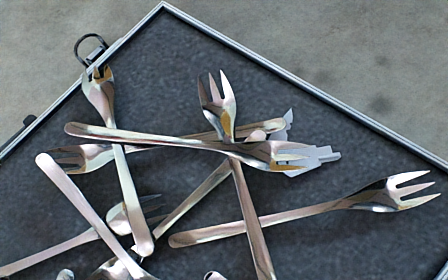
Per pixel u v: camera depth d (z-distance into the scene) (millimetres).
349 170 356
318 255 336
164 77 411
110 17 530
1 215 383
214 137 378
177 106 398
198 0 521
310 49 478
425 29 468
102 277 348
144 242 342
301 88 392
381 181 346
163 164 380
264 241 338
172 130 390
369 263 330
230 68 405
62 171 372
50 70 514
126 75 417
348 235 339
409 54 461
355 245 335
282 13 499
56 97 499
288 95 387
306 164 359
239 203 359
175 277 345
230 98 389
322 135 370
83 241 359
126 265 340
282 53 481
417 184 337
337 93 456
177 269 347
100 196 377
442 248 327
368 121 366
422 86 446
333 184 354
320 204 341
